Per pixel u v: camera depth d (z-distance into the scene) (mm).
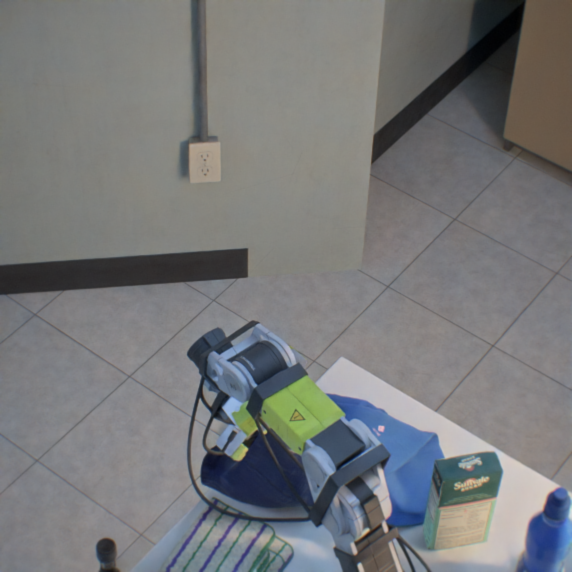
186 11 2884
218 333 1795
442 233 3586
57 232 3283
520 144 3737
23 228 3261
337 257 3452
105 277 3403
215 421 3155
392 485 2117
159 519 2971
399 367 3275
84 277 3395
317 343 3321
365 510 1653
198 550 2041
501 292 3448
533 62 3547
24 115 3026
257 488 2035
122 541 2931
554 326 3374
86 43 2911
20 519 2962
